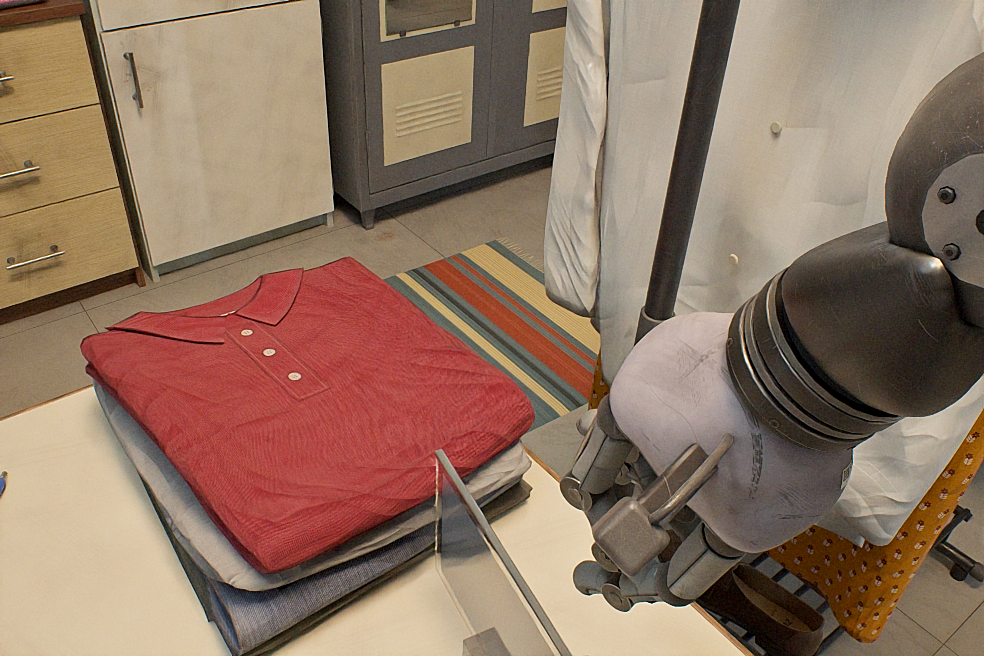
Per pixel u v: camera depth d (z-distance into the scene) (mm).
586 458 345
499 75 2424
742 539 296
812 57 640
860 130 601
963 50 505
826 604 1304
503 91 2465
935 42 531
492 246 2406
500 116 2508
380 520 560
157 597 597
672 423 292
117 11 1783
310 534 534
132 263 2104
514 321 2118
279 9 2007
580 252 891
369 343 717
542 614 448
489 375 665
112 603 591
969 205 189
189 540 566
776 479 280
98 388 699
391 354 705
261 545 521
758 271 726
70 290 2057
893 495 656
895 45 569
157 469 625
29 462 694
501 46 2374
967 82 195
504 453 638
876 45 585
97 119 1872
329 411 648
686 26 689
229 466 574
